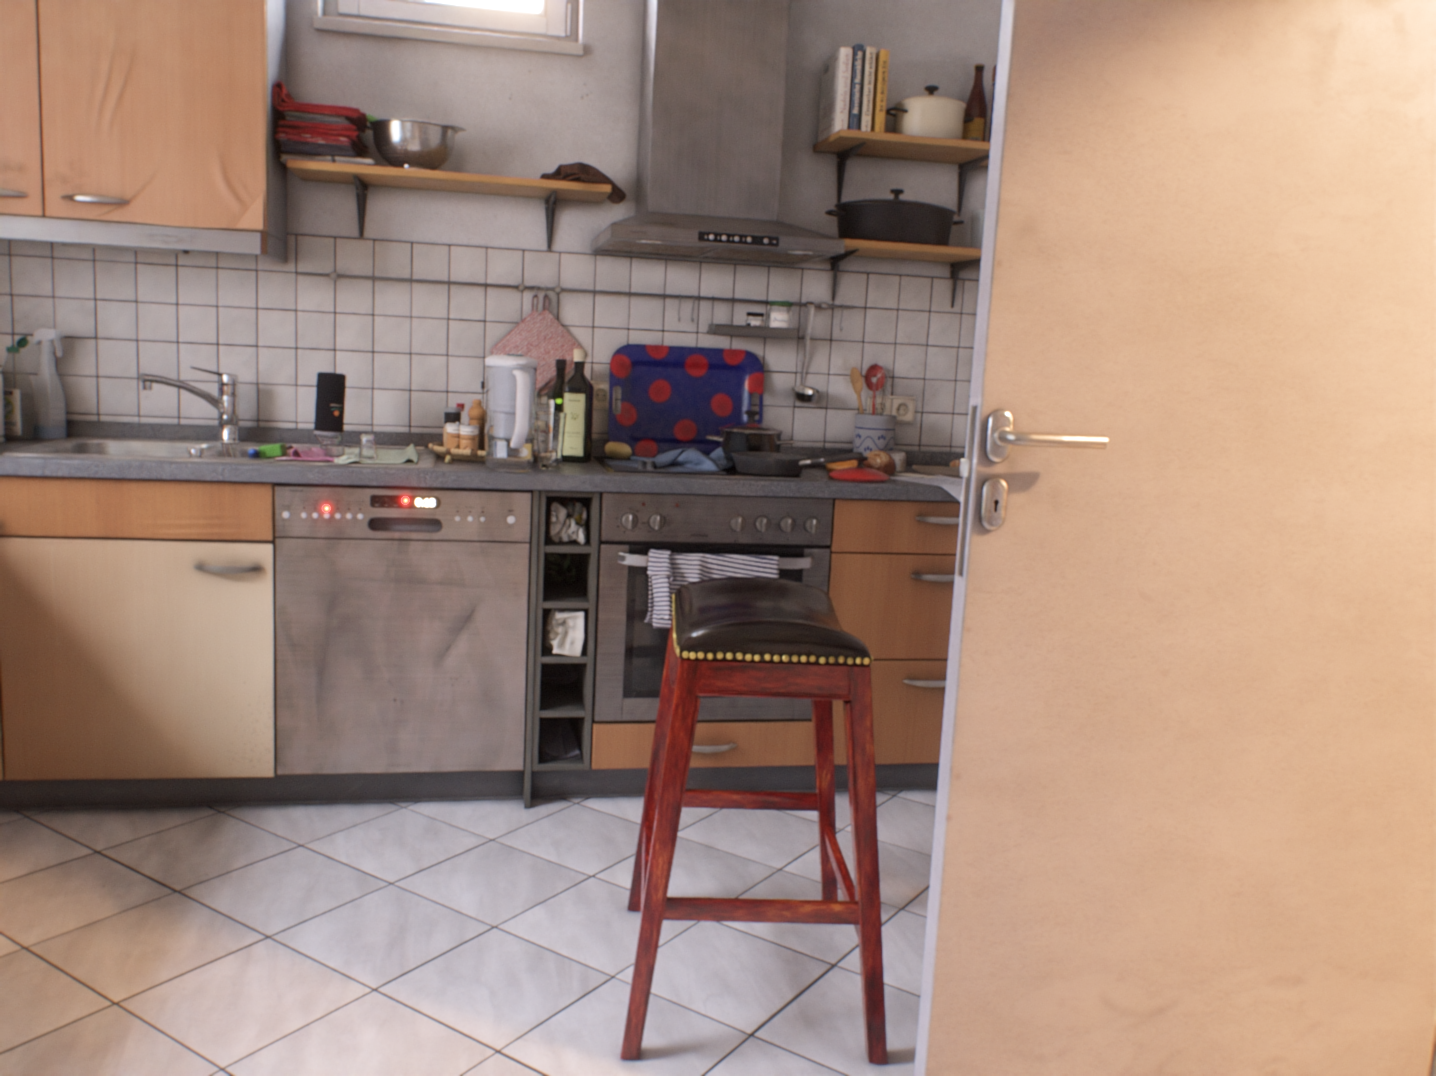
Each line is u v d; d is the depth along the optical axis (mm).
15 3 2739
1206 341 1625
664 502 2953
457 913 2441
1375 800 1798
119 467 2681
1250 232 1613
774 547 3035
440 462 3016
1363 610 1741
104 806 2874
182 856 2640
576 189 3117
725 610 2119
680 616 2192
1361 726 1772
